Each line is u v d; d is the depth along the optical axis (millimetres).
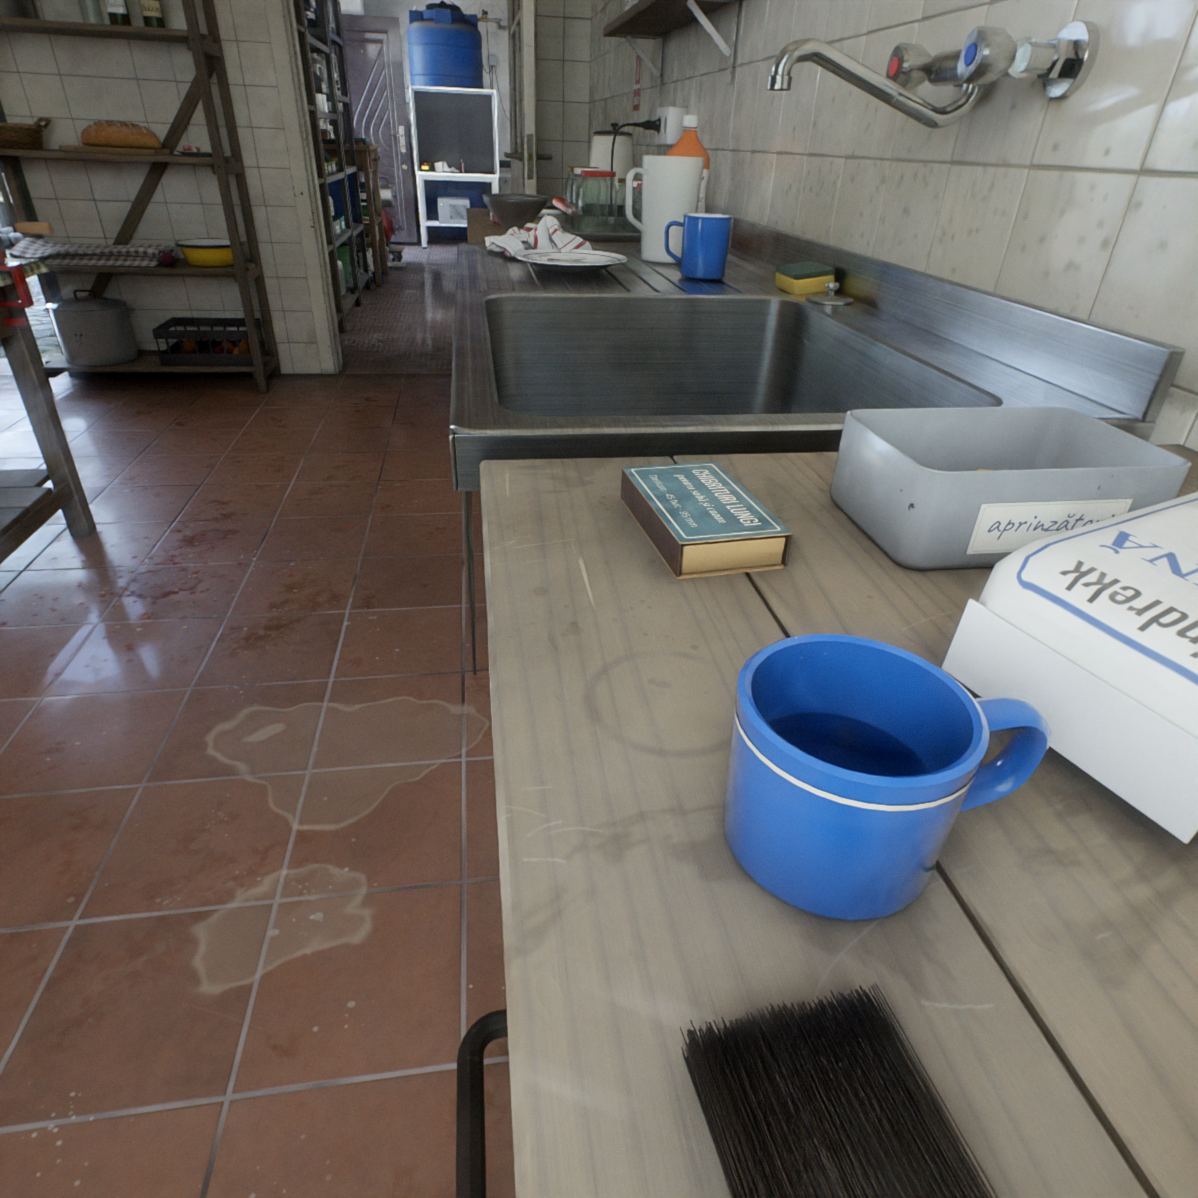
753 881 245
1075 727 275
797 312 1136
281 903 1249
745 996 212
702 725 310
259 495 2627
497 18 8503
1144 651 254
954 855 257
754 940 227
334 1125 975
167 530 2377
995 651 297
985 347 858
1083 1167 180
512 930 227
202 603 2022
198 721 1622
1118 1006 214
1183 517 325
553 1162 176
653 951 223
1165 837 268
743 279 1323
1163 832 270
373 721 1641
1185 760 246
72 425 3158
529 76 2654
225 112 3308
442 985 1138
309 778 1490
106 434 3082
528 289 1171
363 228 5882
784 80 767
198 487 2667
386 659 1835
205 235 3572
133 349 3585
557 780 281
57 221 3467
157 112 3316
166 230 3540
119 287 3634
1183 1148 184
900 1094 178
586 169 1850
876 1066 182
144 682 1729
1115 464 474
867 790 201
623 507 493
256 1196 909
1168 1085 196
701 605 391
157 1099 995
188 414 3331
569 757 291
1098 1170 179
